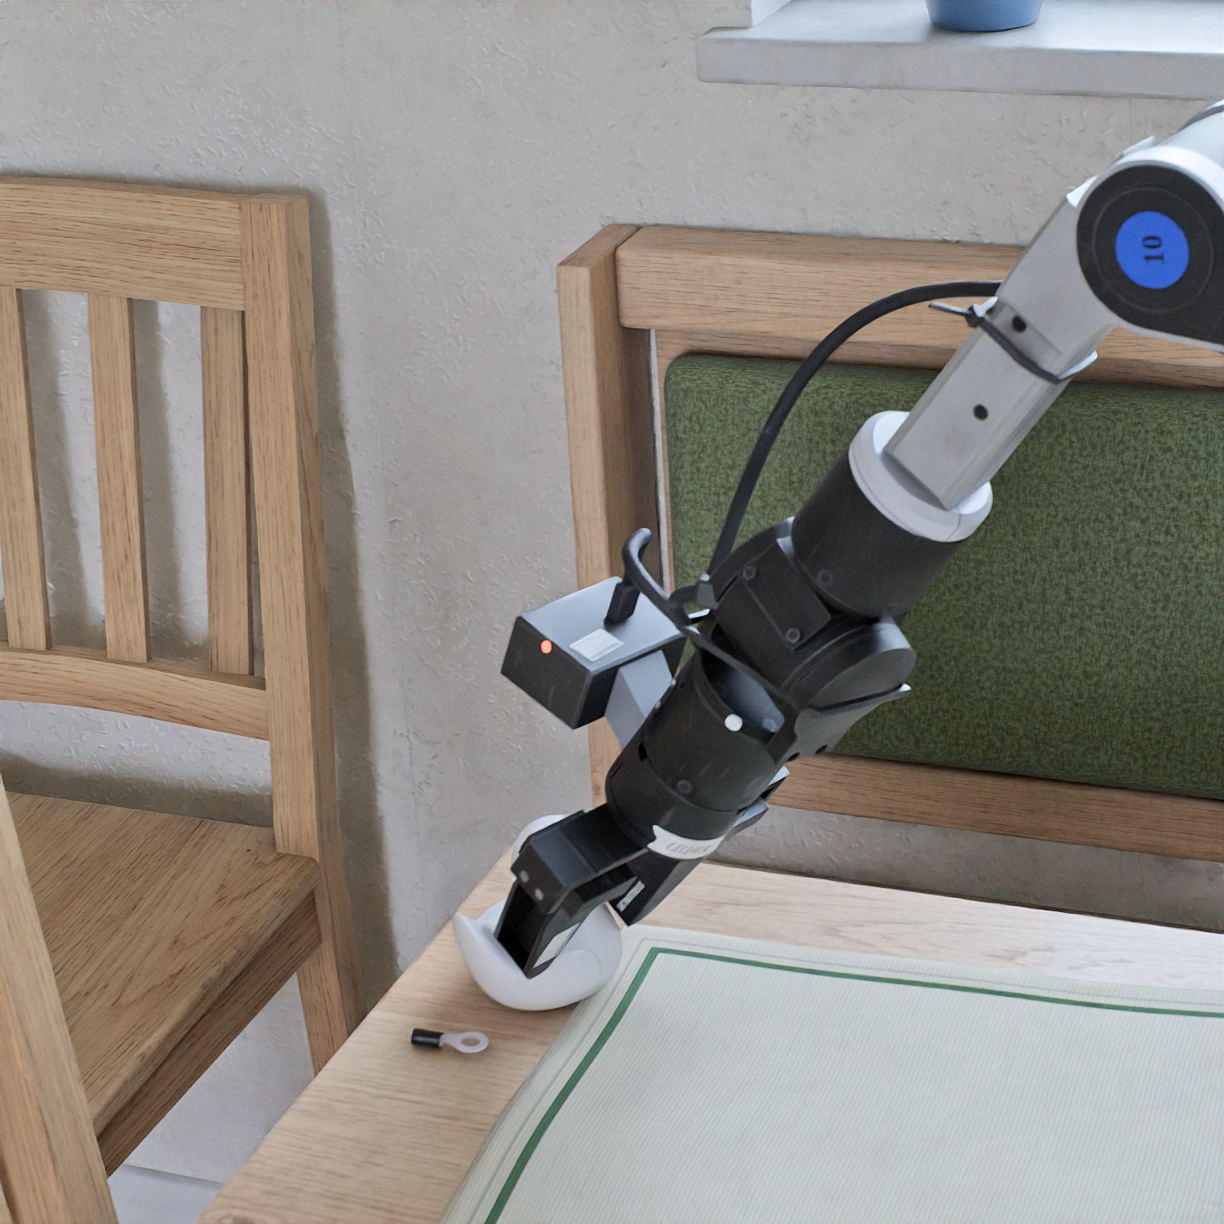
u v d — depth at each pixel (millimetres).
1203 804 1884
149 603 2190
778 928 1363
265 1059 2330
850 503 1103
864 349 1849
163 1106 1910
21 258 2045
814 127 1844
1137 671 1826
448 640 2104
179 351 2089
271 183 2006
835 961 1332
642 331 1929
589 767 2103
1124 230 975
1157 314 981
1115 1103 1215
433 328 2005
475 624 2090
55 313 2116
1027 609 1837
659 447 1977
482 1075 1263
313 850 2071
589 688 1218
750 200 1880
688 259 1847
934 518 1090
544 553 2044
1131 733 1845
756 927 1365
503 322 1983
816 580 1123
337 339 2037
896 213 1847
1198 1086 1223
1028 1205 1154
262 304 1956
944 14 1788
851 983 1314
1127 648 1822
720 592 1163
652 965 1338
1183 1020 1270
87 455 2156
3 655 2140
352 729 2167
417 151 1955
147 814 2149
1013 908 1368
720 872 1416
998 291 1034
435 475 2052
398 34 1925
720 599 1167
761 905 1384
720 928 1366
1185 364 1755
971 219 1831
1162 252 970
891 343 1819
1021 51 1746
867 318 1161
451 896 2196
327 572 2119
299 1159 1213
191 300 1996
